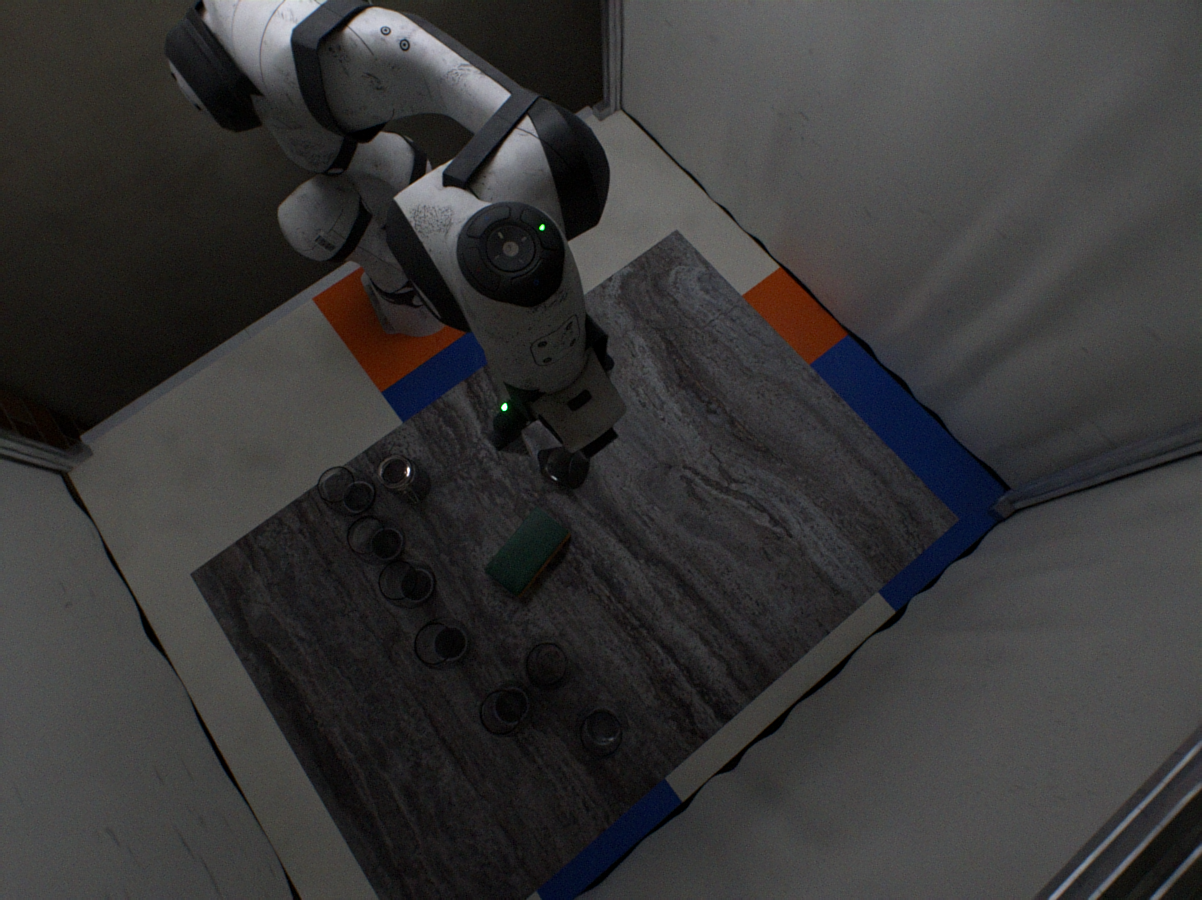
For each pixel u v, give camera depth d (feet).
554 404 1.691
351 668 3.604
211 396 4.115
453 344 4.170
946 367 3.579
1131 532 2.346
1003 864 1.404
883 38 2.655
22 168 3.832
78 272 4.539
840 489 3.814
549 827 3.346
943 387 3.701
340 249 3.168
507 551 3.612
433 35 1.647
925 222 3.074
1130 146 2.170
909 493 3.795
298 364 4.161
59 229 4.234
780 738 3.281
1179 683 1.483
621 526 3.789
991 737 1.869
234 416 4.070
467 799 3.395
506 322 1.322
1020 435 3.439
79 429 5.448
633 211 4.421
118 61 3.732
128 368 5.459
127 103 3.928
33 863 2.260
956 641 2.633
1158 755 1.355
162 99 4.036
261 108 2.119
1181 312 2.350
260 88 1.730
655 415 3.983
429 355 4.152
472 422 4.005
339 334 4.215
